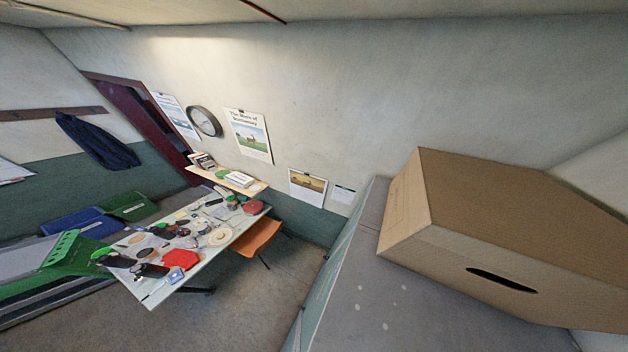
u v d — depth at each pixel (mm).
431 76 372
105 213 1691
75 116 1276
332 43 410
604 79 276
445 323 247
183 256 1044
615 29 242
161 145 1869
